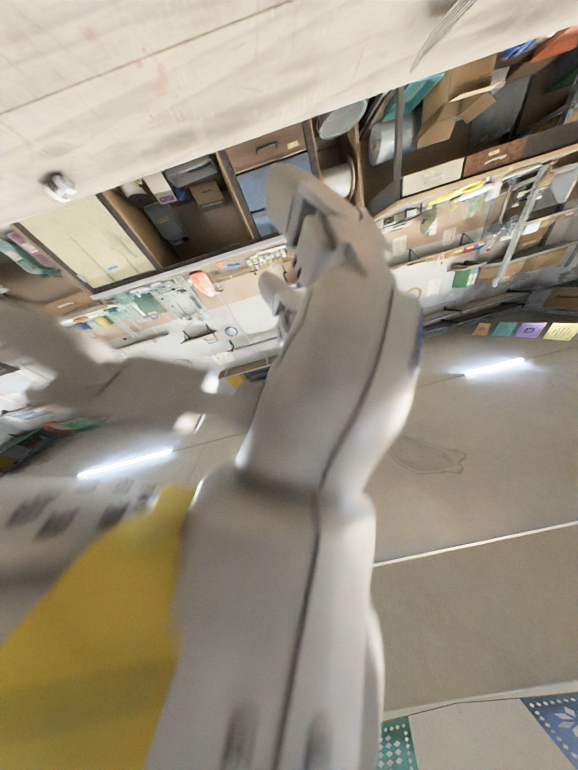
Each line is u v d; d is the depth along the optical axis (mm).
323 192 65
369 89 357
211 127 337
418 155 1432
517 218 1829
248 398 55
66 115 257
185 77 255
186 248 1612
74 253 1111
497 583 610
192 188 1235
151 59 227
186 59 237
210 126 335
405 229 1754
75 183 367
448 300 2348
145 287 1312
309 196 64
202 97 285
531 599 568
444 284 2192
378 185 1516
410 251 1889
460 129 1372
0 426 2619
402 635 573
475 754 493
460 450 1184
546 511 848
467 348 2171
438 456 1188
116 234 1082
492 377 1663
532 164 1193
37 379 2246
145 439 2302
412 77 359
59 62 208
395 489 1089
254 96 306
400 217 1476
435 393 1677
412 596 632
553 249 1771
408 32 282
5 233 1152
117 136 304
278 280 122
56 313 1412
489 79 967
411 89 1008
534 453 1061
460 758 493
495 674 488
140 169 381
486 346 2104
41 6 172
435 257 1825
